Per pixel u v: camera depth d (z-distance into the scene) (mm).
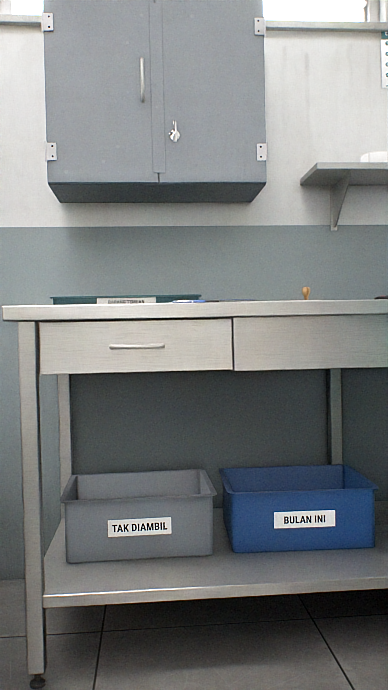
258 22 1859
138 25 1834
